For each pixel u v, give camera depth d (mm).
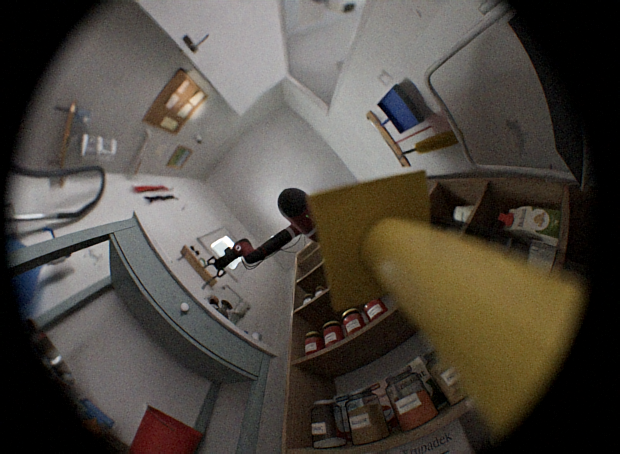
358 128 1045
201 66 441
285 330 1020
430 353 161
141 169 735
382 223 188
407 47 206
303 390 292
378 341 353
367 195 196
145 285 239
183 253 839
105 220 330
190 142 1093
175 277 355
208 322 355
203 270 864
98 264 211
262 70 838
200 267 859
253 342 415
